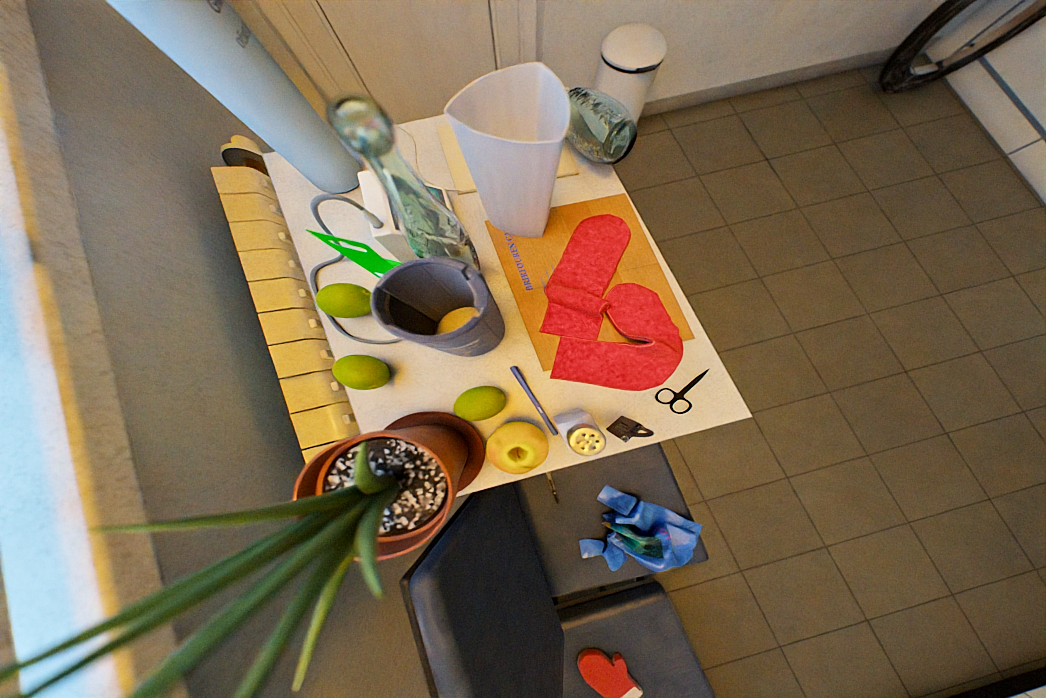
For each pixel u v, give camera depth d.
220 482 0.293
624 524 0.542
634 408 0.332
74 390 0.202
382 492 0.192
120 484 0.203
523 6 0.818
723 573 0.974
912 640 0.944
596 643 0.558
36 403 0.195
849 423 1.049
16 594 0.178
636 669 0.552
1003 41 1.082
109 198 0.309
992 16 1.121
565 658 0.555
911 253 1.149
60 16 0.343
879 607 0.958
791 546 0.987
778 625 0.951
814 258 1.146
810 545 0.987
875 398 1.062
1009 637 0.945
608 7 0.830
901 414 1.054
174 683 0.069
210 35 0.206
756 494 1.012
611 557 0.513
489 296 0.217
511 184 0.255
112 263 0.287
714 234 1.162
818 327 1.103
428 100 1.025
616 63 0.862
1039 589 0.966
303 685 0.286
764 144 1.225
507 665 0.288
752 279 1.133
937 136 1.230
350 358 0.287
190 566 0.246
